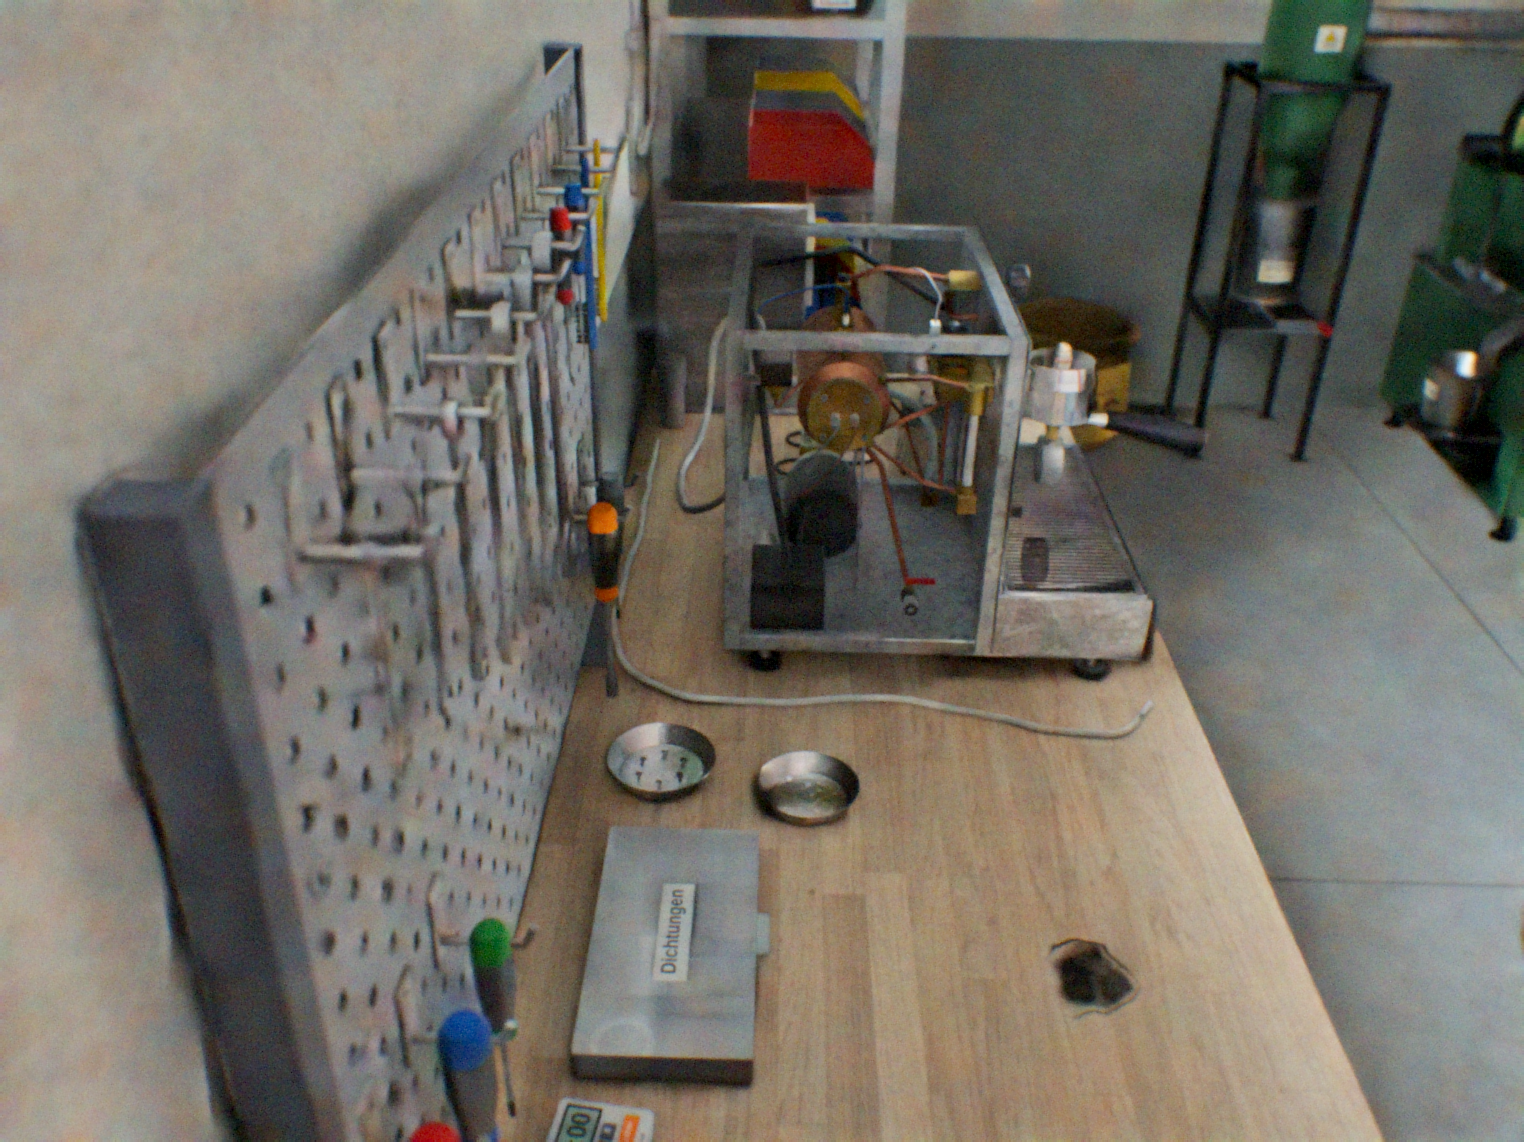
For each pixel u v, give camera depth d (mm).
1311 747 3012
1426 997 2383
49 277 451
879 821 1407
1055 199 4372
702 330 2276
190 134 555
